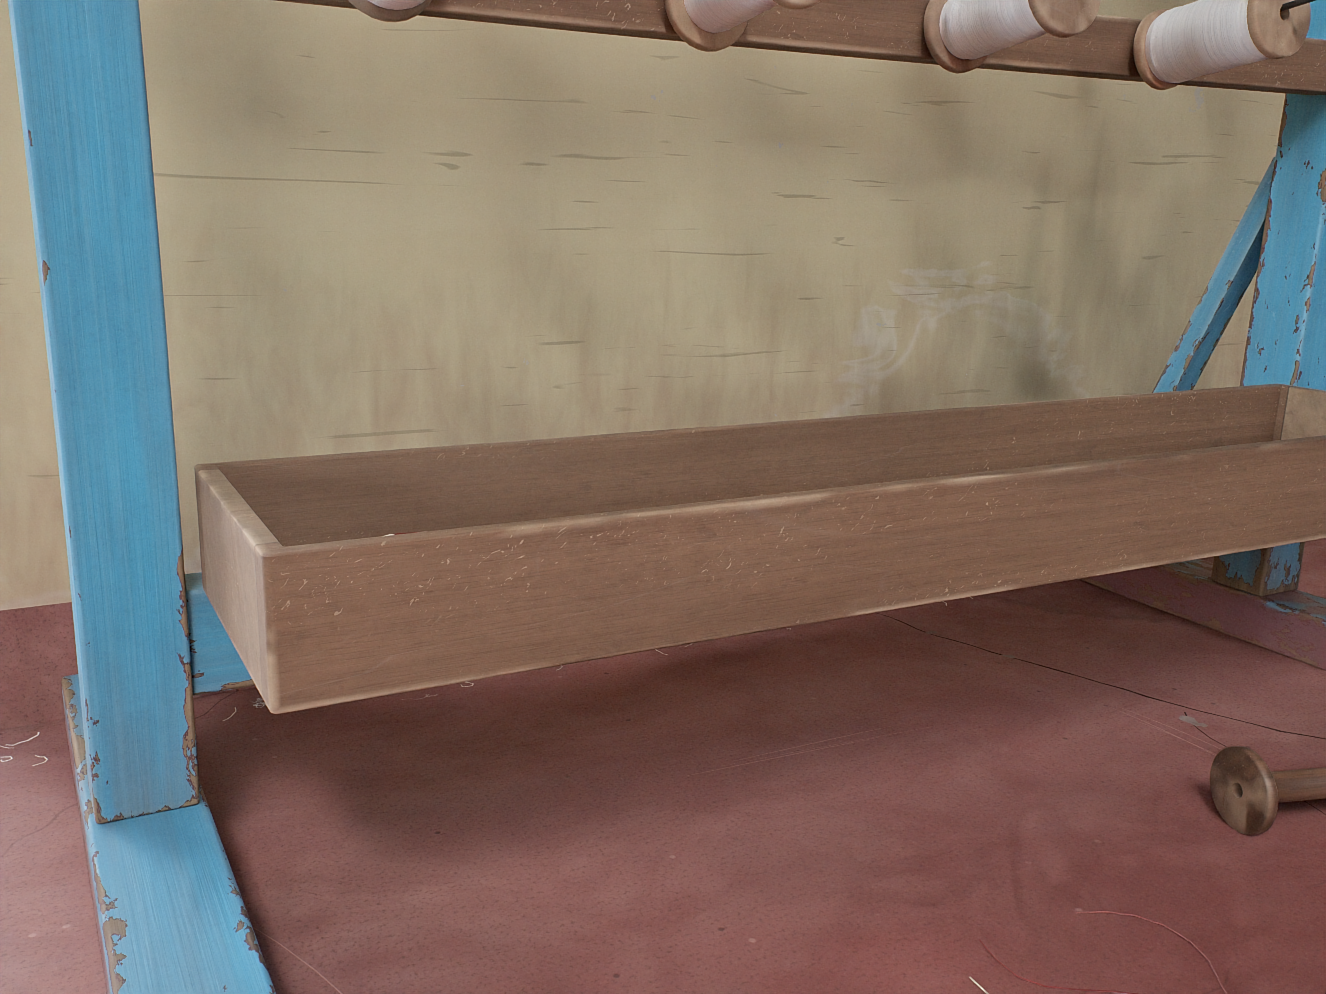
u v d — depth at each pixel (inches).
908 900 31.12
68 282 26.79
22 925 29.23
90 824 29.93
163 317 27.86
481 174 42.56
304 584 22.72
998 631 50.72
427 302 42.69
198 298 39.16
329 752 38.27
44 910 29.83
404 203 41.54
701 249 47.35
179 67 37.43
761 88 46.98
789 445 36.86
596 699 42.75
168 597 29.32
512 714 41.35
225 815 34.36
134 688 29.44
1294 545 50.07
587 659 26.04
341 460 30.44
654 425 48.17
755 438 36.21
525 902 30.53
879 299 51.98
